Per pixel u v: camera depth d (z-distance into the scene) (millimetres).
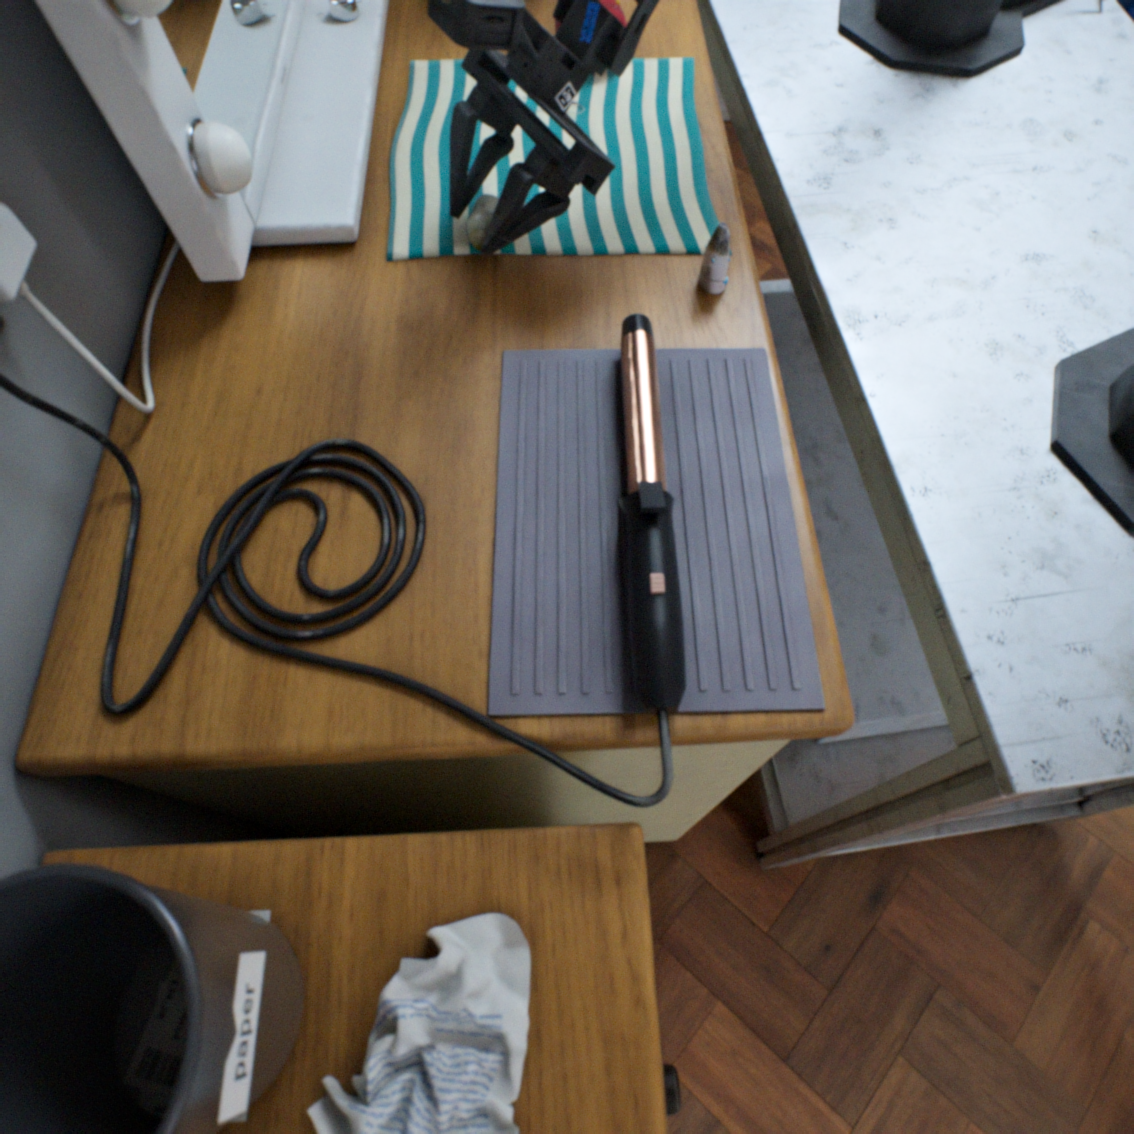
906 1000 1017
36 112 457
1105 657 480
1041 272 639
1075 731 458
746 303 569
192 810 608
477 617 451
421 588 459
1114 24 814
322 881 420
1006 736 457
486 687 431
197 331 553
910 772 575
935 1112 960
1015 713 463
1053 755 451
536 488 489
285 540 474
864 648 983
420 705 426
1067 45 795
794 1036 998
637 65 704
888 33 786
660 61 707
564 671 432
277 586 459
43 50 466
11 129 435
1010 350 598
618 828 435
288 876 421
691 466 498
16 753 413
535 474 494
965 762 494
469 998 383
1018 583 504
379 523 480
